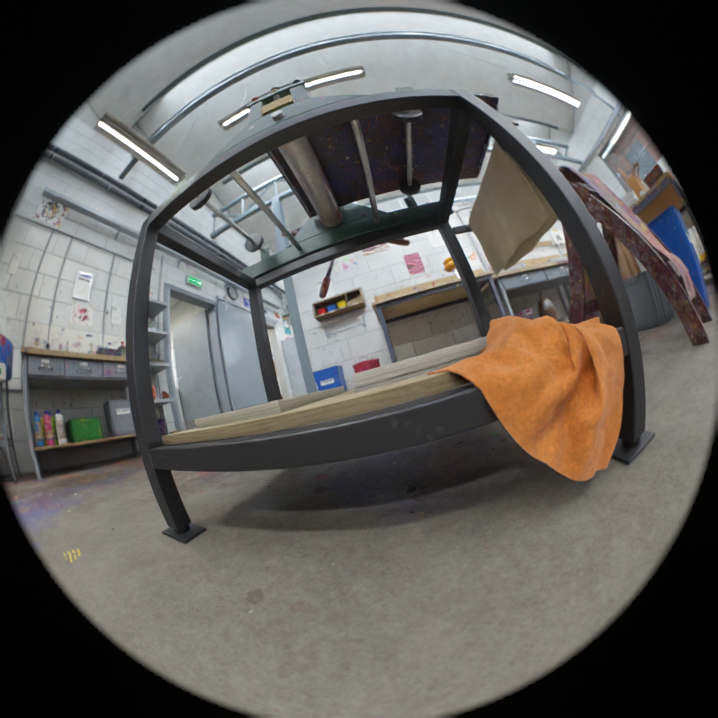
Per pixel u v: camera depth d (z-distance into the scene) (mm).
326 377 2386
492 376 175
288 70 1305
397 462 496
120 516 260
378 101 220
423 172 595
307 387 2802
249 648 59
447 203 560
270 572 183
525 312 1890
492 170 346
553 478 198
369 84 1734
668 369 139
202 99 917
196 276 3029
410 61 1225
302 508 363
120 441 1281
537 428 147
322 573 180
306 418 244
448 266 1889
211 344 3388
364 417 199
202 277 3176
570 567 64
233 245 4280
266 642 72
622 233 268
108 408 1100
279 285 6398
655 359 220
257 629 87
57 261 652
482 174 3939
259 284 802
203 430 276
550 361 158
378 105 229
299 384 5475
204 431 276
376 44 924
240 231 636
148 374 308
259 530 291
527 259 2293
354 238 740
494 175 350
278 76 1376
